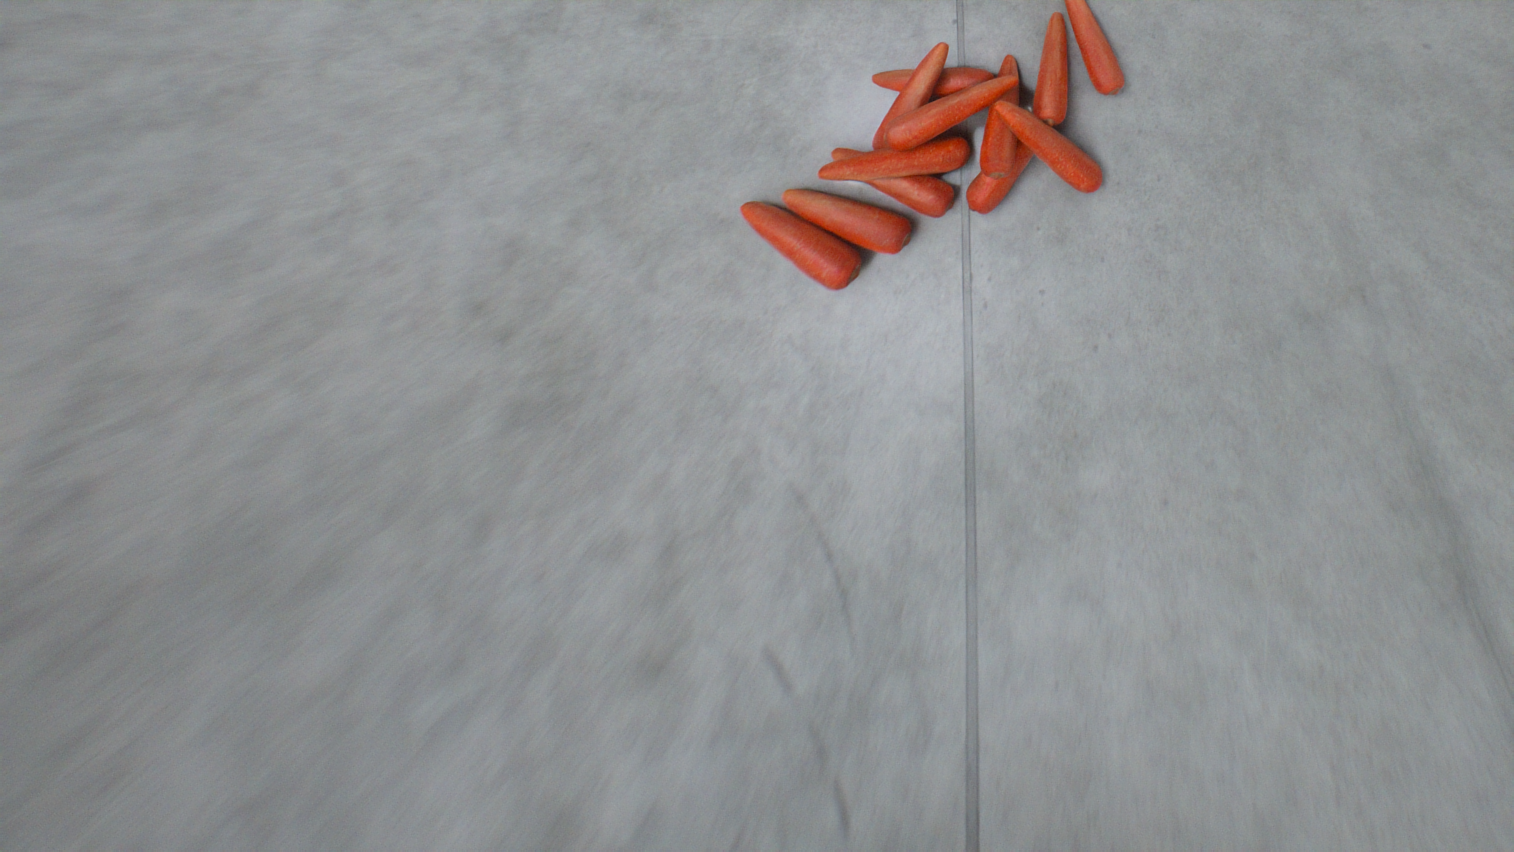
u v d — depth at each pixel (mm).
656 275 411
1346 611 334
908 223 399
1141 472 356
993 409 370
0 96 481
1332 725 320
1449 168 424
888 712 324
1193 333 384
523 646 343
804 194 406
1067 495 353
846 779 318
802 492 359
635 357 391
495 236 426
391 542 364
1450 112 441
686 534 355
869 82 464
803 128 450
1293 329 384
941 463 361
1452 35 466
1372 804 312
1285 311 388
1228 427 364
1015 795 313
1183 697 323
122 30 499
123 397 402
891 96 459
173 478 384
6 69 489
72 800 342
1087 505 351
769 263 410
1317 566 340
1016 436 365
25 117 474
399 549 363
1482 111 441
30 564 376
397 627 351
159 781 340
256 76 482
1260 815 310
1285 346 381
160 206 445
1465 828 311
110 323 418
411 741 335
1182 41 471
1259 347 380
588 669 338
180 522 376
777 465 364
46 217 446
